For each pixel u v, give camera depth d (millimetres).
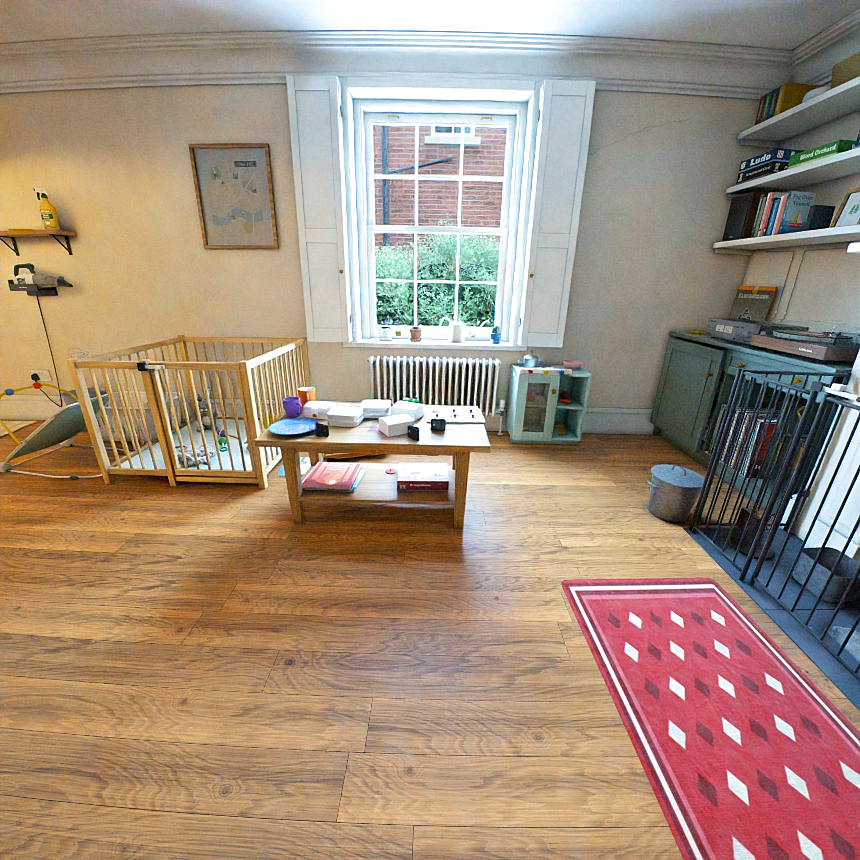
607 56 2050
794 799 801
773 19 1708
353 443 1528
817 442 1645
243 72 2145
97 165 2339
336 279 2468
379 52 2072
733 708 996
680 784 836
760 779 840
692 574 1492
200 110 2233
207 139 2288
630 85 2149
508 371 2788
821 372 1589
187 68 2132
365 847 736
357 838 749
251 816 775
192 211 2433
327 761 878
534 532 1739
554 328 2558
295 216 2441
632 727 956
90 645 1136
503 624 1261
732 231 2313
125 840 725
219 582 1405
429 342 2752
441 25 1892
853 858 703
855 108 1751
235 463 2148
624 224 2430
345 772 859
